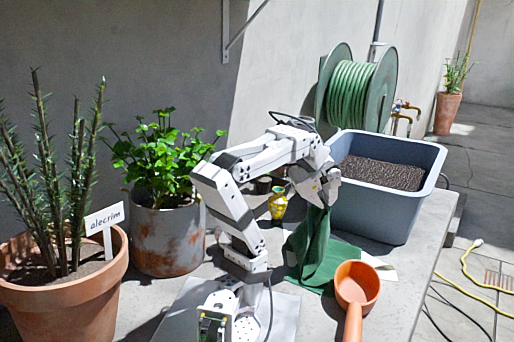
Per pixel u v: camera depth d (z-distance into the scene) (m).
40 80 0.609
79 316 0.495
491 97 5.376
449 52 4.327
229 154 0.493
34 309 0.465
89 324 0.511
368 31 1.884
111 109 0.728
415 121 3.551
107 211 0.533
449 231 2.352
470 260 2.286
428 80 3.624
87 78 0.674
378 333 0.606
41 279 0.516
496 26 5.135
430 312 1.905
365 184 0.775
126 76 0.741
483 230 2.577
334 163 0.624
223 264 0.572
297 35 1.285
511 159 3.690
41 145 0.427
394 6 2.154
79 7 0.637
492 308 1.951
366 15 1.808
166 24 0.797
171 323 0.594
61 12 0.614
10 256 0.540
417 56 2.970
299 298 0.649
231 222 0.504
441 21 3.469
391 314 0.642
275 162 0.517
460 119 4.795
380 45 1.926
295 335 0.582
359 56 1.857
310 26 1.351
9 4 0.553
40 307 0.464
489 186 3.164
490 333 1.811
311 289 0.683
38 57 0.599
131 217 0.686
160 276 0.696
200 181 0.474
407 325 0.624
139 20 0.739
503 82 5.267
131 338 0.582
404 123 3.148
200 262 0.730
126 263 0.535
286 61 1.261
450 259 2.285
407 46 2.626
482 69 5.333
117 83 0.727
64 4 0.616
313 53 1.420
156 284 0.685
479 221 2.676
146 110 0.800
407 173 0.977
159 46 0.793
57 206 0.466
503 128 4.517
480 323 1.860
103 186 0.751
